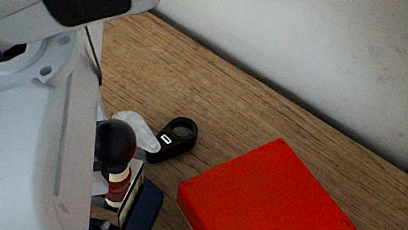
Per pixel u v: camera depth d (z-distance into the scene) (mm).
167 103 496
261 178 414
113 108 486
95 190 324
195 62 534
